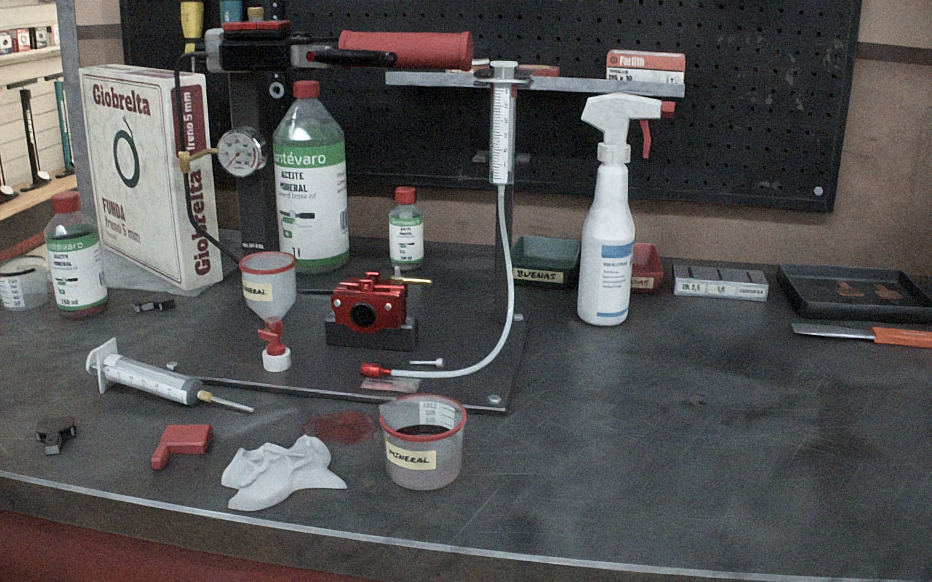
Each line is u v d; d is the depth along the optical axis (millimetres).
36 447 590
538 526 528
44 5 3952
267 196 781
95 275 824
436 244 1081
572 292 927
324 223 947
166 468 576
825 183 977
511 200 774
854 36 907
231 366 719
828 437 632
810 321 857
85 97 966
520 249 1020
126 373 662
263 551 533
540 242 1026
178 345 773
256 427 636
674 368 749
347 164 1068
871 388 711
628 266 817
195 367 714
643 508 547
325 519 529
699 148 988
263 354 713
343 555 522
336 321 753
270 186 786
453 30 982
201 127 863
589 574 496
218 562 556
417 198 1091
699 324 846
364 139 1051
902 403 683
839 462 597
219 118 1072
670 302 903
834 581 473
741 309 886
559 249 1022
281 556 532
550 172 1029
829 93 937
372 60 607
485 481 576
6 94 3745
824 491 562
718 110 967
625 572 491
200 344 759
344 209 970
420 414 607
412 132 1038
